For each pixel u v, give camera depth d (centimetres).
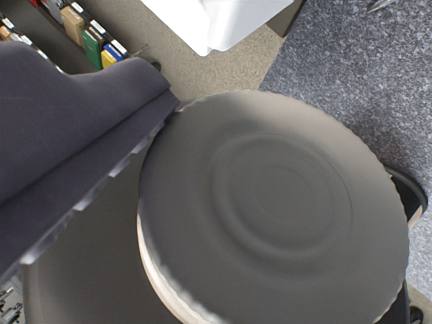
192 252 6.0
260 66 198.1
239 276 6.0
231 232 6.3
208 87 249.3
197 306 5.7
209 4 28.1
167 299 6.8
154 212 6.2
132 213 8.4
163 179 6.5
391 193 7.7
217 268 6.0
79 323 7.3
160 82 6.4
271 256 6.3
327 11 38.3
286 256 6.4
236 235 6.3
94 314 7.4
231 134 7.5
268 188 7.0
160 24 238.4
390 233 7.2
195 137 7.1
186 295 5.7
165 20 33.4
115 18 275.2
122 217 8.3
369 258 6.8
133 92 5.3
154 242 6.0
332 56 41.6
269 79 51.6
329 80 44.2
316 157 7.6
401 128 41.8
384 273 6.7
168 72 274.4
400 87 38.4
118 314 7.4
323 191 7.2
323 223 6.9
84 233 8.1
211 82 242.5
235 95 7.9
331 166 7.6
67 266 7.7
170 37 240.5
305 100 49.4
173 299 6.8
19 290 225.2
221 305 5.7
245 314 5.7
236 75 218.3
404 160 44.7
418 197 45.8
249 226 6.5
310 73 45.6
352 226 7.1
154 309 7.5
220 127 7.4
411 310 264.8
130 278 7.7
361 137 46.9
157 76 6.5
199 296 5.7
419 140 41.3
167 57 260.5
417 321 252.7
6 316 216.9
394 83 38.6
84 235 8.0
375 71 39.1
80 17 270.0
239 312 5.7
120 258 7.9
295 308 6.0
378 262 6.8
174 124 7.2
